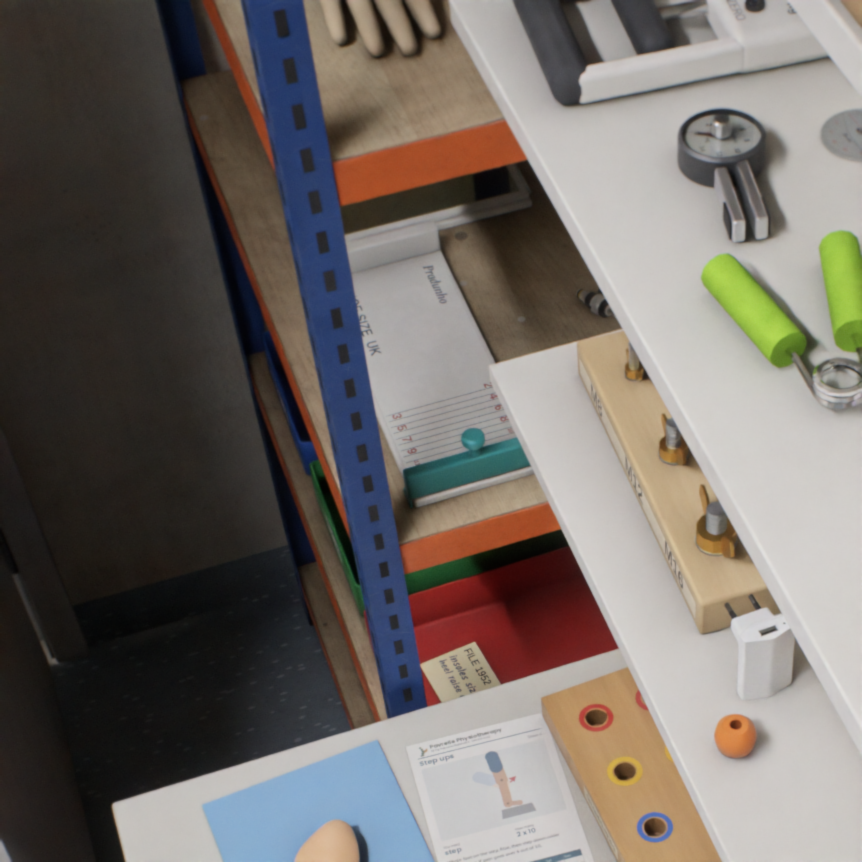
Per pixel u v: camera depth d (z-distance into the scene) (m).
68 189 2.323
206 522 2.816
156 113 2.288
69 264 2.403
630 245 1.156
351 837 1.773
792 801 1.315
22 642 2.595
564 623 2.244
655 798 1.792
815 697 1.370
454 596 2.230
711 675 1.385
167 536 2.810
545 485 1.512
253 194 2.080
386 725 1.892
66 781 2.606
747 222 1.166
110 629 2.909
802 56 1.255
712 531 1.398
